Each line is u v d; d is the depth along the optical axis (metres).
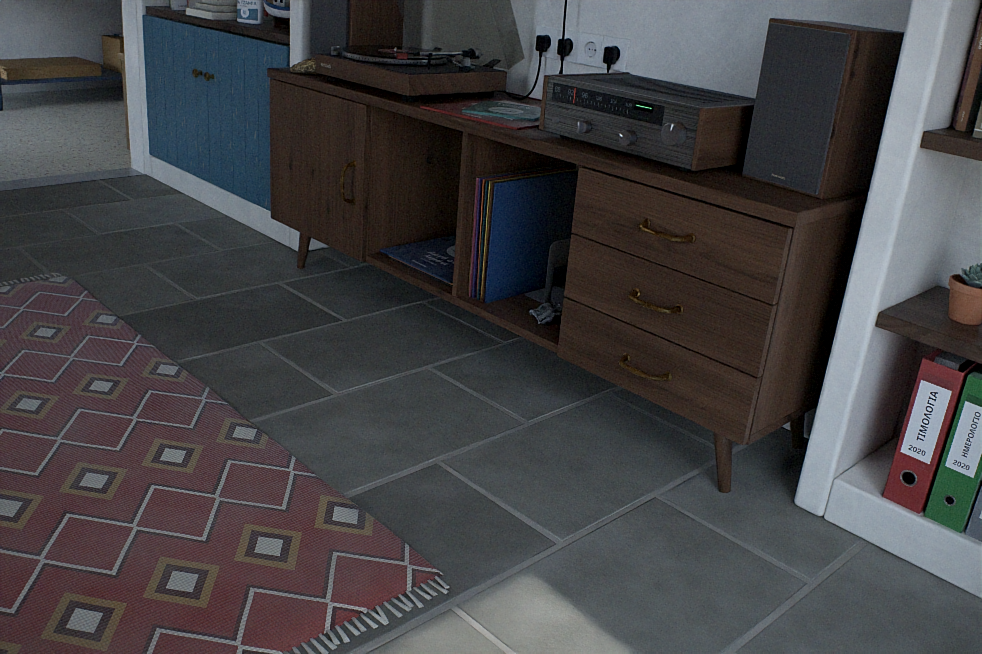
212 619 1.433
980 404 1.580
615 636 1.481
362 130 2.466
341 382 2.254
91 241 3.090
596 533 1.747
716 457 1.904
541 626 1.491
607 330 1.970
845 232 1.772
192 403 2.082
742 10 2.059
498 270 2.318
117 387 2.122
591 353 2.019
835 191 1.715
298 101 2.668
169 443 1.913
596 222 1.928
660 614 1.540
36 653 1.327
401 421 2.097
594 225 1.934
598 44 2.369
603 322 1.973
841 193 1.731
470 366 2.403
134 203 3.545
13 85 5.582
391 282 2.945
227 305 2.657
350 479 1.853
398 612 1.490
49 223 3.237
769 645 1.488
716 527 1.799
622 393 2.326
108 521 1.645
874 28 1.725
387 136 2.515
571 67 2.465
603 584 1.604
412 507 1.781
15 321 2.418
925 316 1.676
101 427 1.950
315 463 1.899
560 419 2.168
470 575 1.600
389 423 2.084
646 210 1.825
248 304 2.677
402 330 2.586
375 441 2.003
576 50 2.427
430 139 2.625
